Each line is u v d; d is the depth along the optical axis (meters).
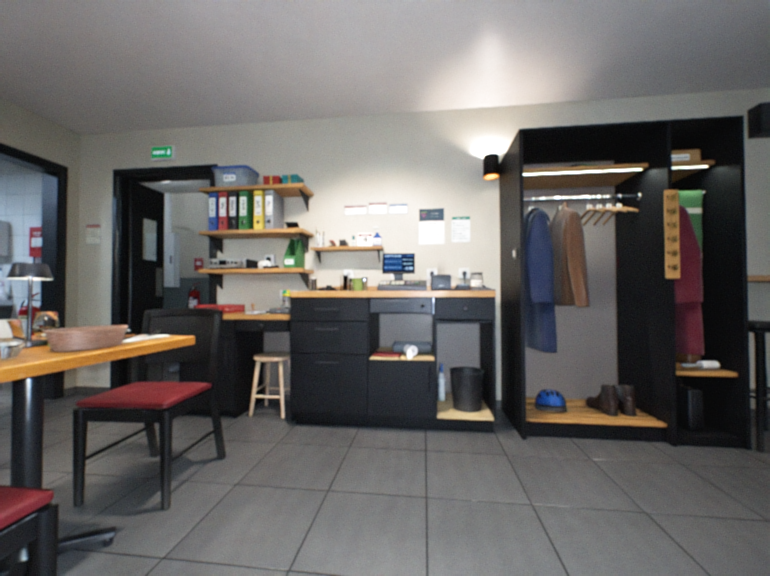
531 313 2.361
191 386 1.716
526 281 2.389
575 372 2.693
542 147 2.451
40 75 2.411
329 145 2.987
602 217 2.691
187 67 2.331
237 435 2.249
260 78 2.451
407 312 2.344
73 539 1.202
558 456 1.946
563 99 2.722
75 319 3.239
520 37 2.067
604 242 2.686
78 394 3.202
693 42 2.112
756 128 2.519
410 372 2.286
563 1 1.815
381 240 2.818
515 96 2.680
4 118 2.697
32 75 2.411
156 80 2.470
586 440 2.159
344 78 2.453
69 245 3.187
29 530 0.764
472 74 2.412
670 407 2.085
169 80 2.471
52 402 2.966
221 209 2.811
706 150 2.297
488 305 2.233
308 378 2.371
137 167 3.210
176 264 5.077
